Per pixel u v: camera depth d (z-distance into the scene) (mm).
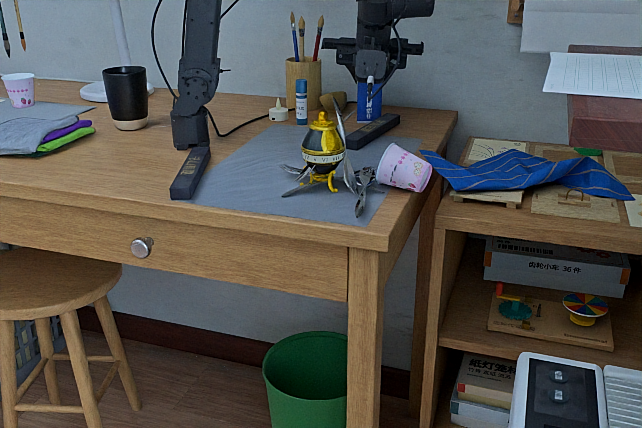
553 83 507
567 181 1042
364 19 1017
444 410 1169
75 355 1299
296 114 1193
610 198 981
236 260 879
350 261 813
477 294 1155
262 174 953
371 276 811
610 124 419
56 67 1586
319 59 1279
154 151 1058
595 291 1148
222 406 1594
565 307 1092
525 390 794
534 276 1171
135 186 914
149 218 901
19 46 1598
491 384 1097
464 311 1104
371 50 1018
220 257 886
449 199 992
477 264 1258
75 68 1569
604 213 930
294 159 1014
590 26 1057
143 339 1838
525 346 1011
